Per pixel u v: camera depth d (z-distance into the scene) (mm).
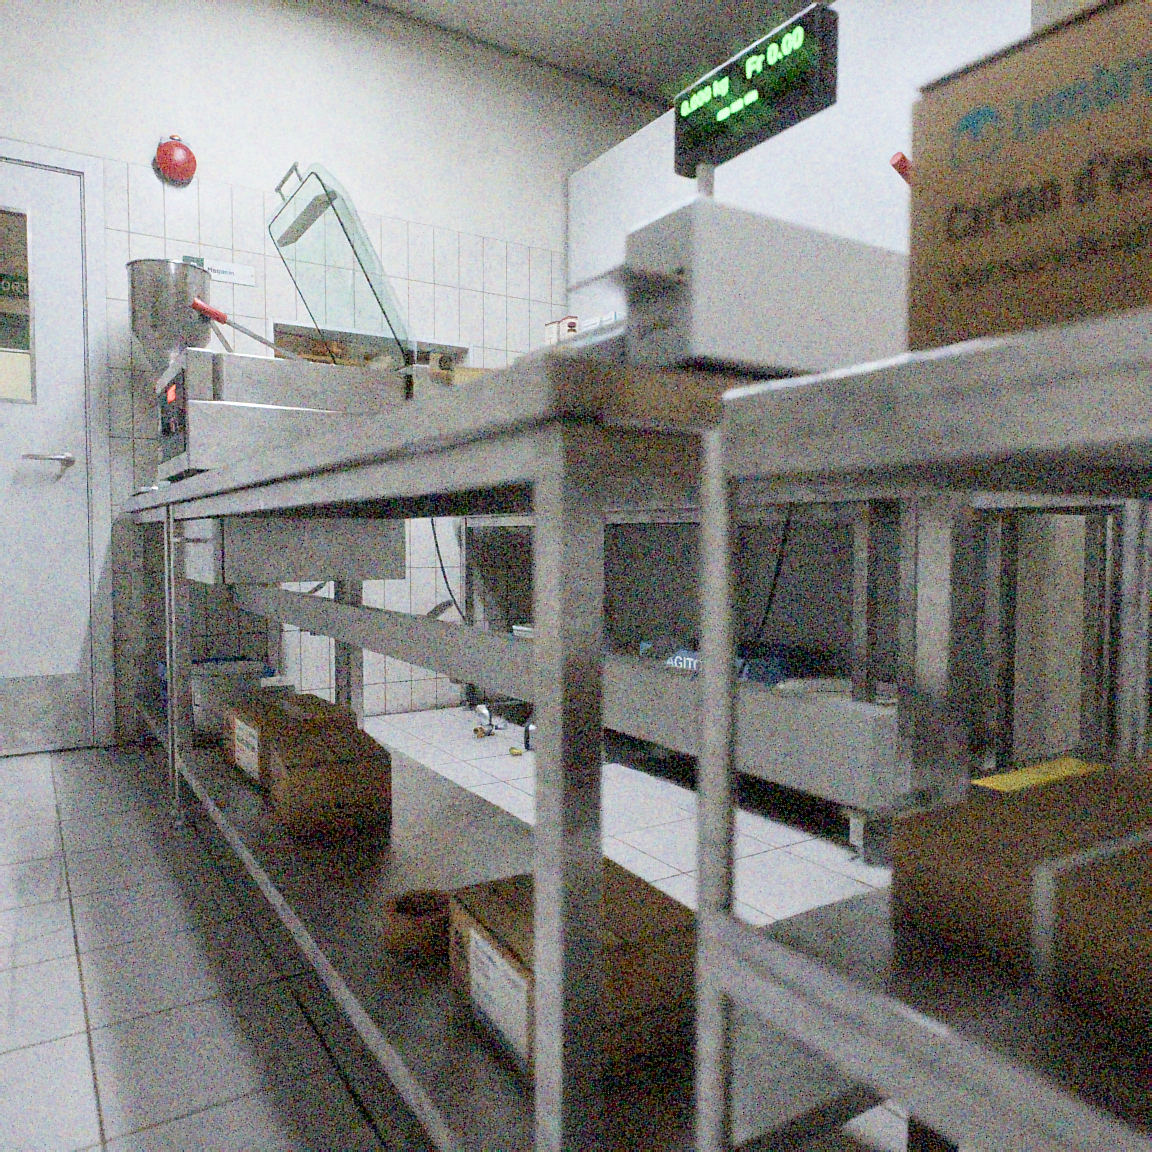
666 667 1168
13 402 3037
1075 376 356
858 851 2083
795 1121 868
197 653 3390
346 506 2561
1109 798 623
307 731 2041
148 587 3287
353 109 3634
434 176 3837
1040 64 490
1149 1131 373
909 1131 959
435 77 3822
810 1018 484
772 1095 900
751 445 513
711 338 711
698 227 702
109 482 3194
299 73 3512
